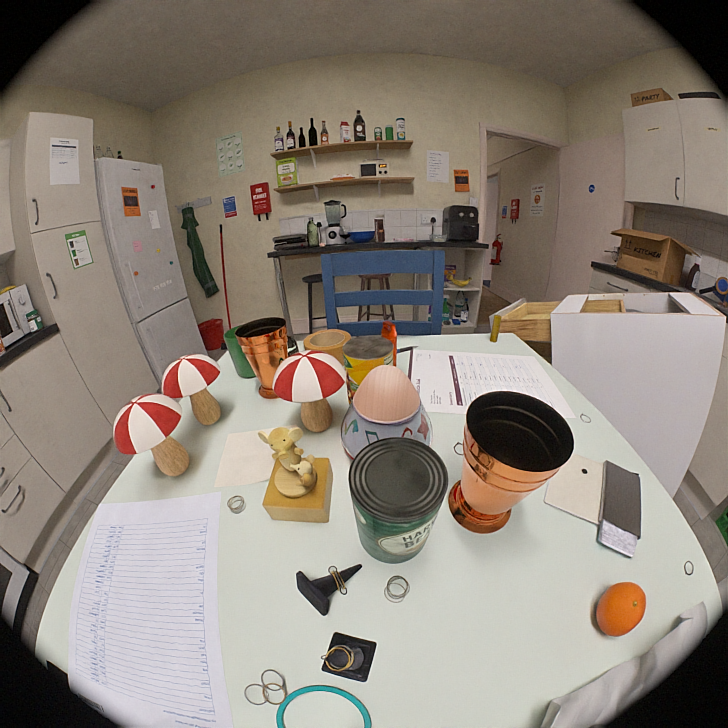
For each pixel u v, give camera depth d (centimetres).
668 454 42.5
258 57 110.9
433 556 18.2
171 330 158.5
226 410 38.9
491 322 92.6
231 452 30.6
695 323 31.8
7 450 35.4
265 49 102.6
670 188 57.9
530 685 5.6
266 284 235.1
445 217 183.2
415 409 25.4
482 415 20.9
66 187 59.2
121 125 106.9
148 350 136.9
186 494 24.0
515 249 298.3
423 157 174.9
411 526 13.3
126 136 118.0
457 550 18.4
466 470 18.3
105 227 94.4
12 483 33.1
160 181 126.5
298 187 176.8
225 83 131.5
